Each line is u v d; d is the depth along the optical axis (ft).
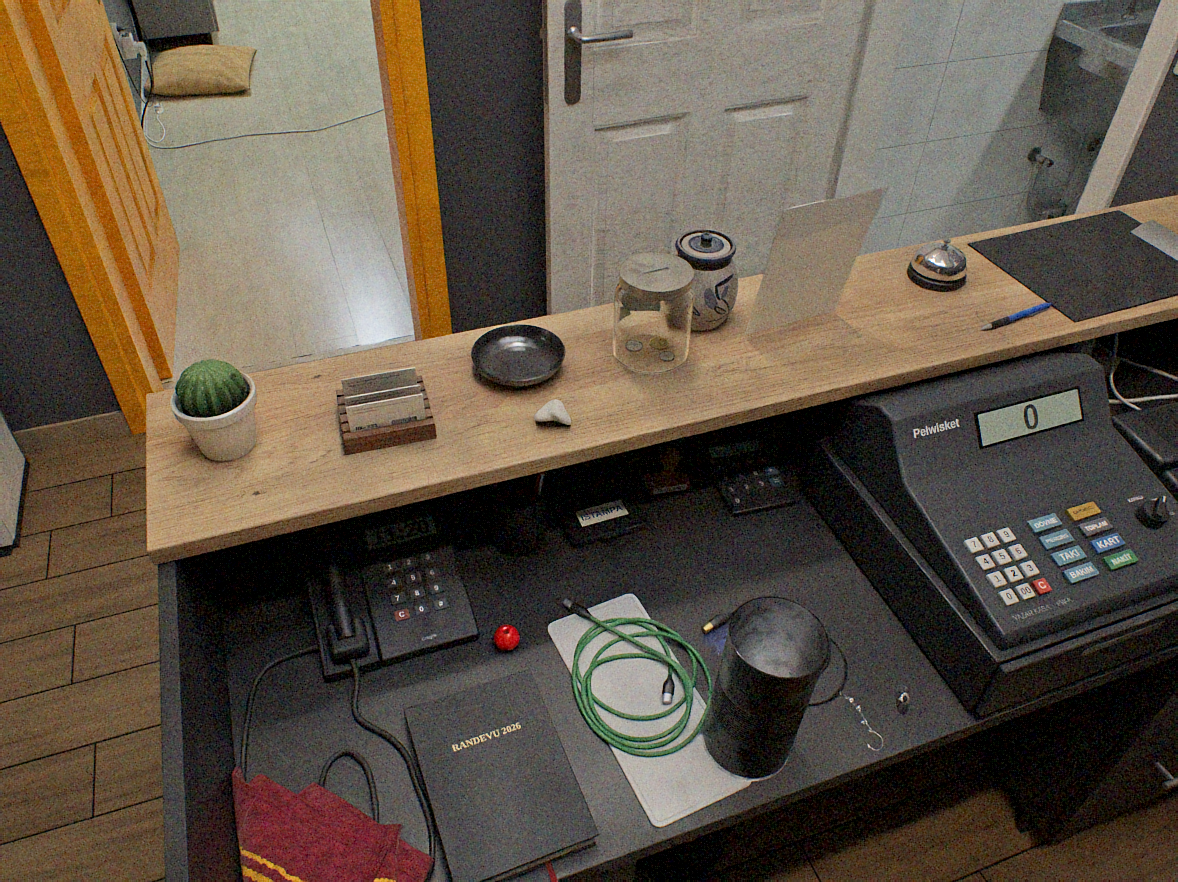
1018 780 5.570
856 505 3.944
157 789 5.791
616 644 3.711
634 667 3.630
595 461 4.500
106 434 8.232
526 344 3.902
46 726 6.105
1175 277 4.423
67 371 7.746
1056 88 9.322
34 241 6.970
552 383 3.737
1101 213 4.924
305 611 3.819
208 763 2.878
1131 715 4.592
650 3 6.779
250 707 3.453
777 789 3.264
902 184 9.698
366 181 12.139
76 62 7.394
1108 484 3.731
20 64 6.190
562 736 3.408
